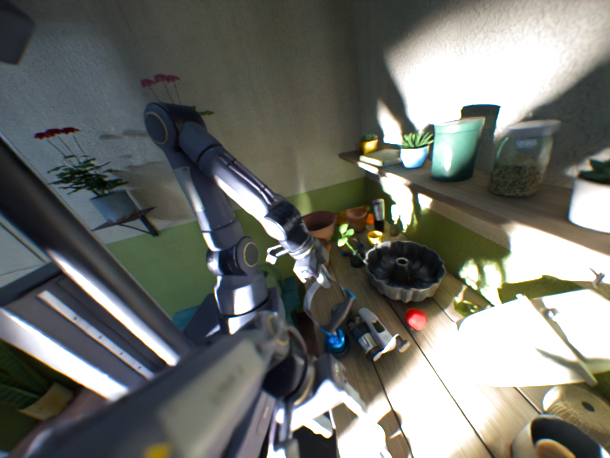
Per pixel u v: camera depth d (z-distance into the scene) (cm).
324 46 91.1
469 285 65.7
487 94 44.7
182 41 80.1
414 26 58.8
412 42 61.1
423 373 47.0
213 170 40.0
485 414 39.3
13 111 78.3
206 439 11.7
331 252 95.3
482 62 43.9
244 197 40.3
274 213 40.5
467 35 45.4
